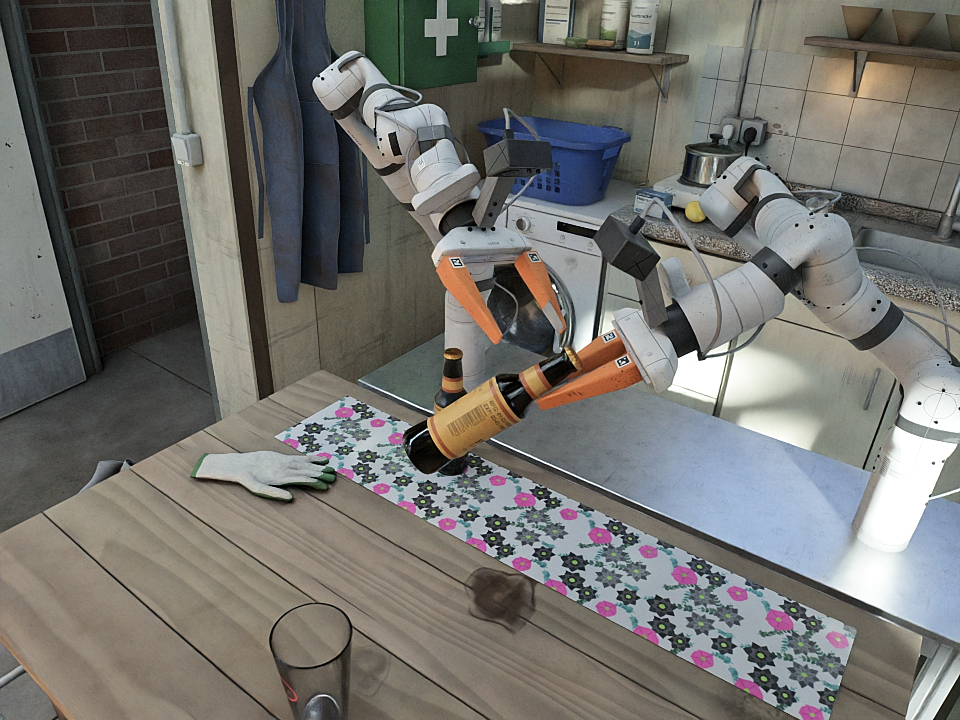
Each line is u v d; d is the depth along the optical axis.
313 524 1.108
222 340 2.108
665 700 0.852
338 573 1.019
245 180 1.843
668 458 1.348
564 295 2.400
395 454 1.278
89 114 2.701
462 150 2.563
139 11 2.726
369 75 1.119
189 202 1.941
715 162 2.122
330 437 1.317
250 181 1.855
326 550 1.059
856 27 1.975
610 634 0.940
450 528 1.111
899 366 1.076
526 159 0.790
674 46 2.430
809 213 0.774
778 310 0.773
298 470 1.198
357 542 1.077
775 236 0.845
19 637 0.889
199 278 2.056
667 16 2.405
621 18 2.387
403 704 0.836
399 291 2.520
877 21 2.047
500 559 1.055
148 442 2.516
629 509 1.168
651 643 0.928
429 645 0.914
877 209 2.226
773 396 2.037
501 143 0.783
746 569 1.053
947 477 1.823
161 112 2.943
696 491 1.262
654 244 2.084
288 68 1.748
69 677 0.842
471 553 1.066
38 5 2.428
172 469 1.215
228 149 1.771
